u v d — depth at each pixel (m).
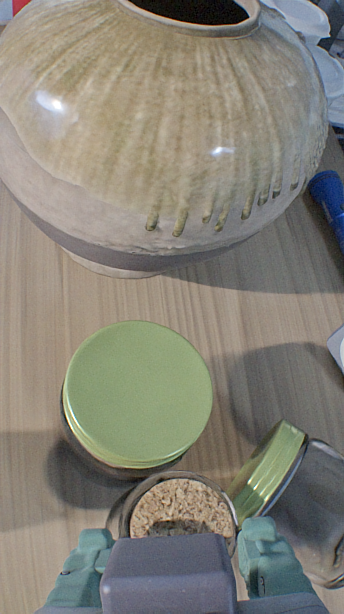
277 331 0.461
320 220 0.536
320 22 0.522
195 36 0.262
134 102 0.256
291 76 0.290
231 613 0.107
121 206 0.282
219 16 0.402
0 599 0.308
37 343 0.405
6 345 0.398
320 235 0.526
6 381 0.385
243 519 0.317
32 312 0.416
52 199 0.293
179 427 0.291
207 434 0.403
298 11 0.531
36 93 0.262
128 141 0.260
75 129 0.260
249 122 0.273
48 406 0.385
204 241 0.317
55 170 0.275
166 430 0.289
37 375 0.393
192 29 0.258
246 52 0.274
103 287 0.442
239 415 0.416
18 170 0.291
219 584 0.108
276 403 0.429
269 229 0.513
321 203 0.529
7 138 0.282
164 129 0.260
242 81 0.271
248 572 0.201
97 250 0.331
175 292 0.455
